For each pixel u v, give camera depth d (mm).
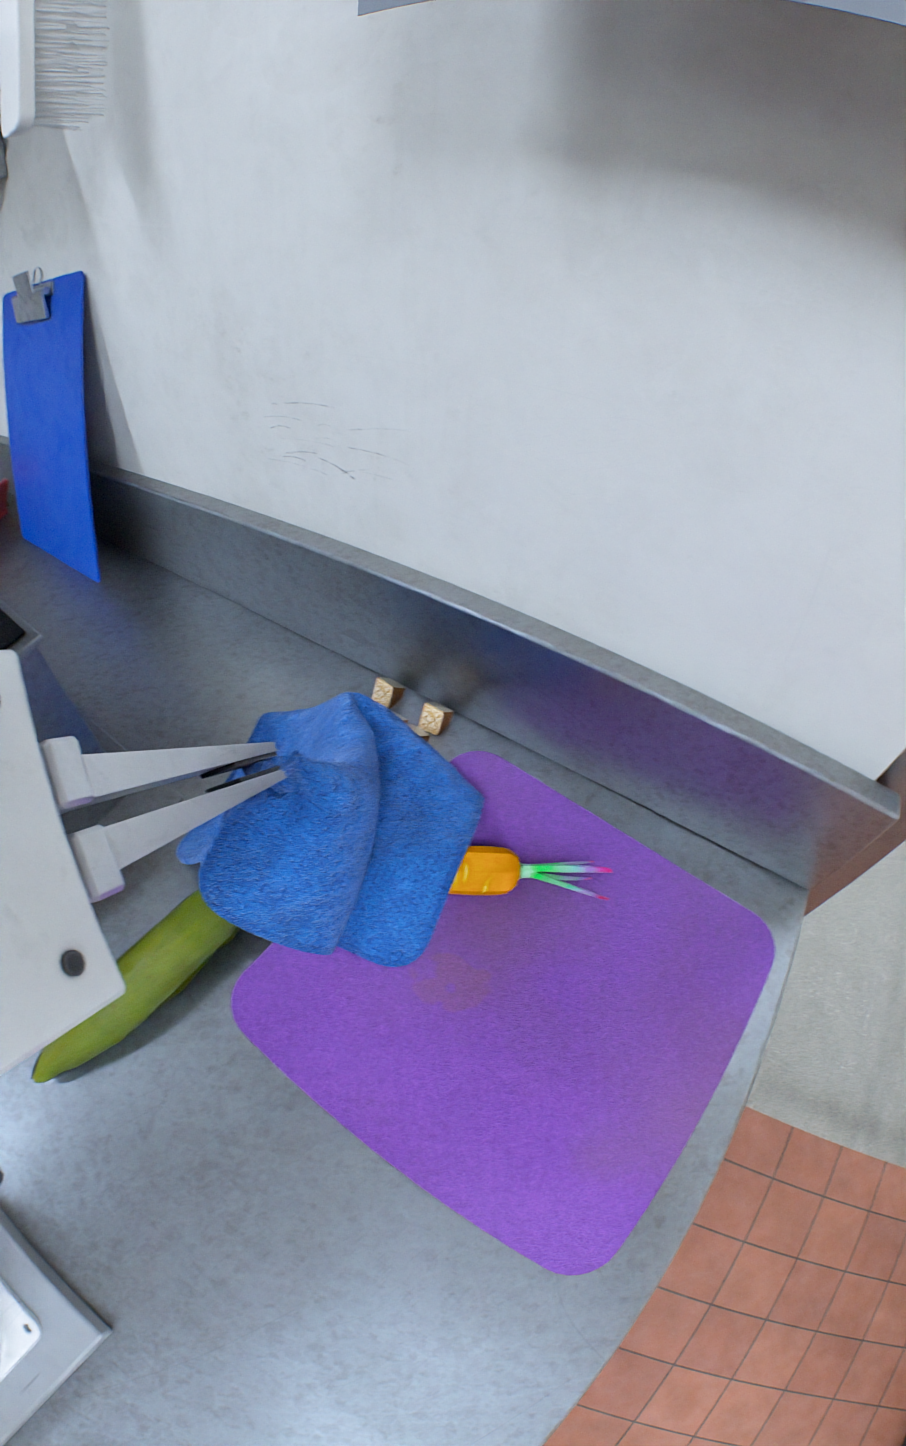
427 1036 268
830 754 282
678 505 246
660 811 358
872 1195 733
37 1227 172
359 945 292
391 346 266
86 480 444
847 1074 934
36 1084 227
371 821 277
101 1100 229
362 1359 154
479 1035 269
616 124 134
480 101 147
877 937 1147
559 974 291
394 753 350
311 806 249
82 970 100
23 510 554
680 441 224
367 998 280
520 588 339
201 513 423
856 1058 955
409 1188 218
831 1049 978
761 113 104
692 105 114
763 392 187
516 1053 262
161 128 203
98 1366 125
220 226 250
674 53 99
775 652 266
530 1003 280
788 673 268
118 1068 243
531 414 255
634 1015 275
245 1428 117
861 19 54
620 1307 172
